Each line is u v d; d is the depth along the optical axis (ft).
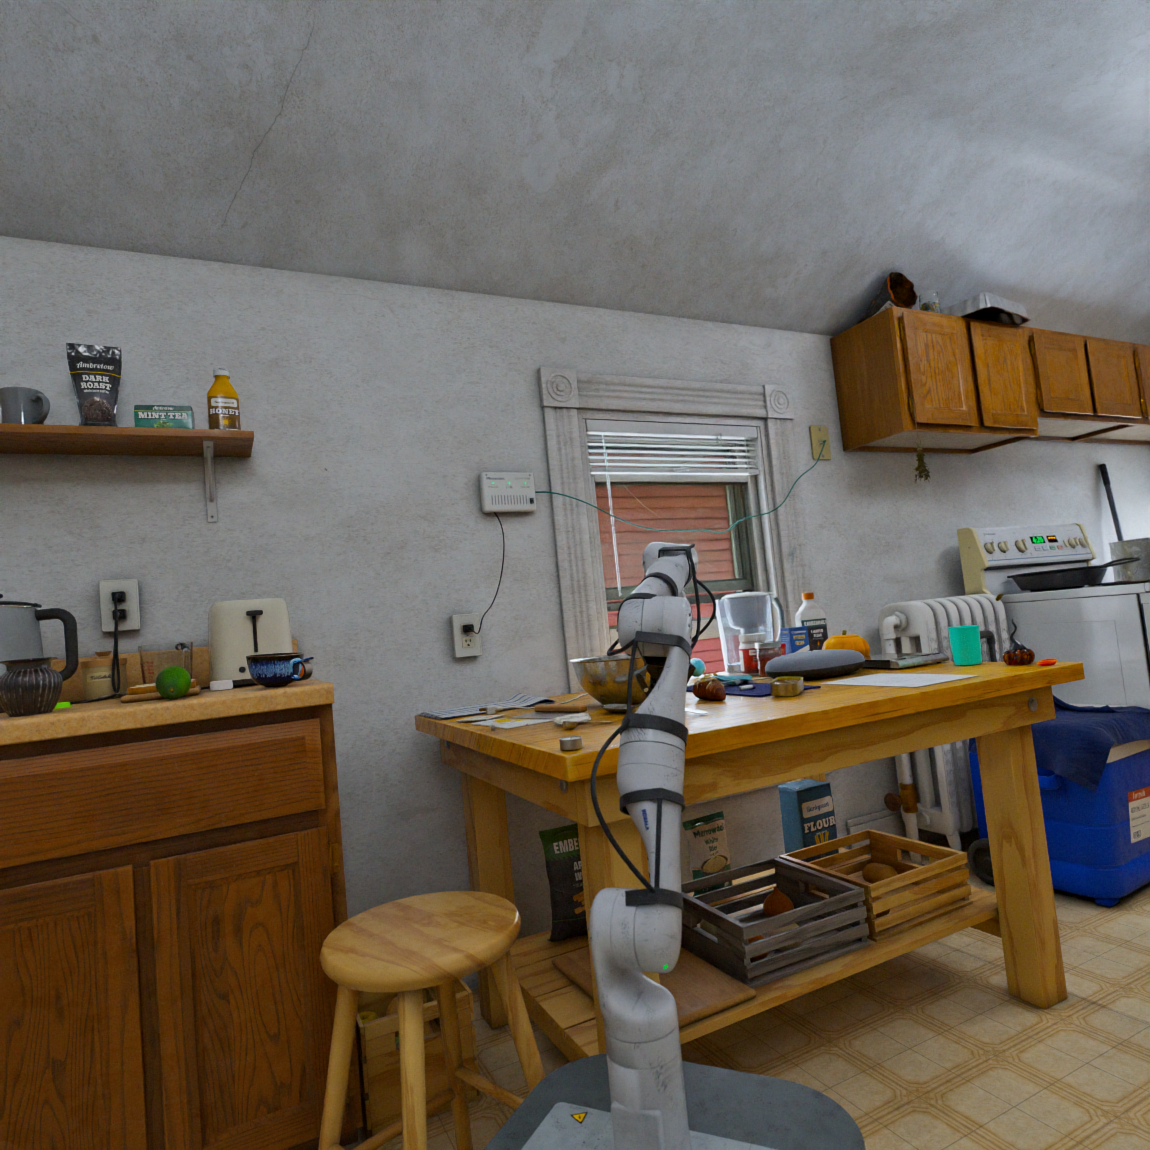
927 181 8.281
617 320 8.250
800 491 9.187
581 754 3.790
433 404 7.205
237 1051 4.183
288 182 6.161
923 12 6.213
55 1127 3.795
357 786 6.533
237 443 5.966
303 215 6.402
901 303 9.378
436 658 6.961
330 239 6.635
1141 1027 5.242
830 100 7.117
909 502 10.035
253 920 4.286
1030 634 9.155
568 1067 3.759
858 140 7.593
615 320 8.238
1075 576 8.967
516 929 3.832
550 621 7.515
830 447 9.491
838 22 6.233
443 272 7.235
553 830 6.200
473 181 6.649
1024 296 10.356
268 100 5.671
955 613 8.903
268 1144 4.185
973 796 8.735
